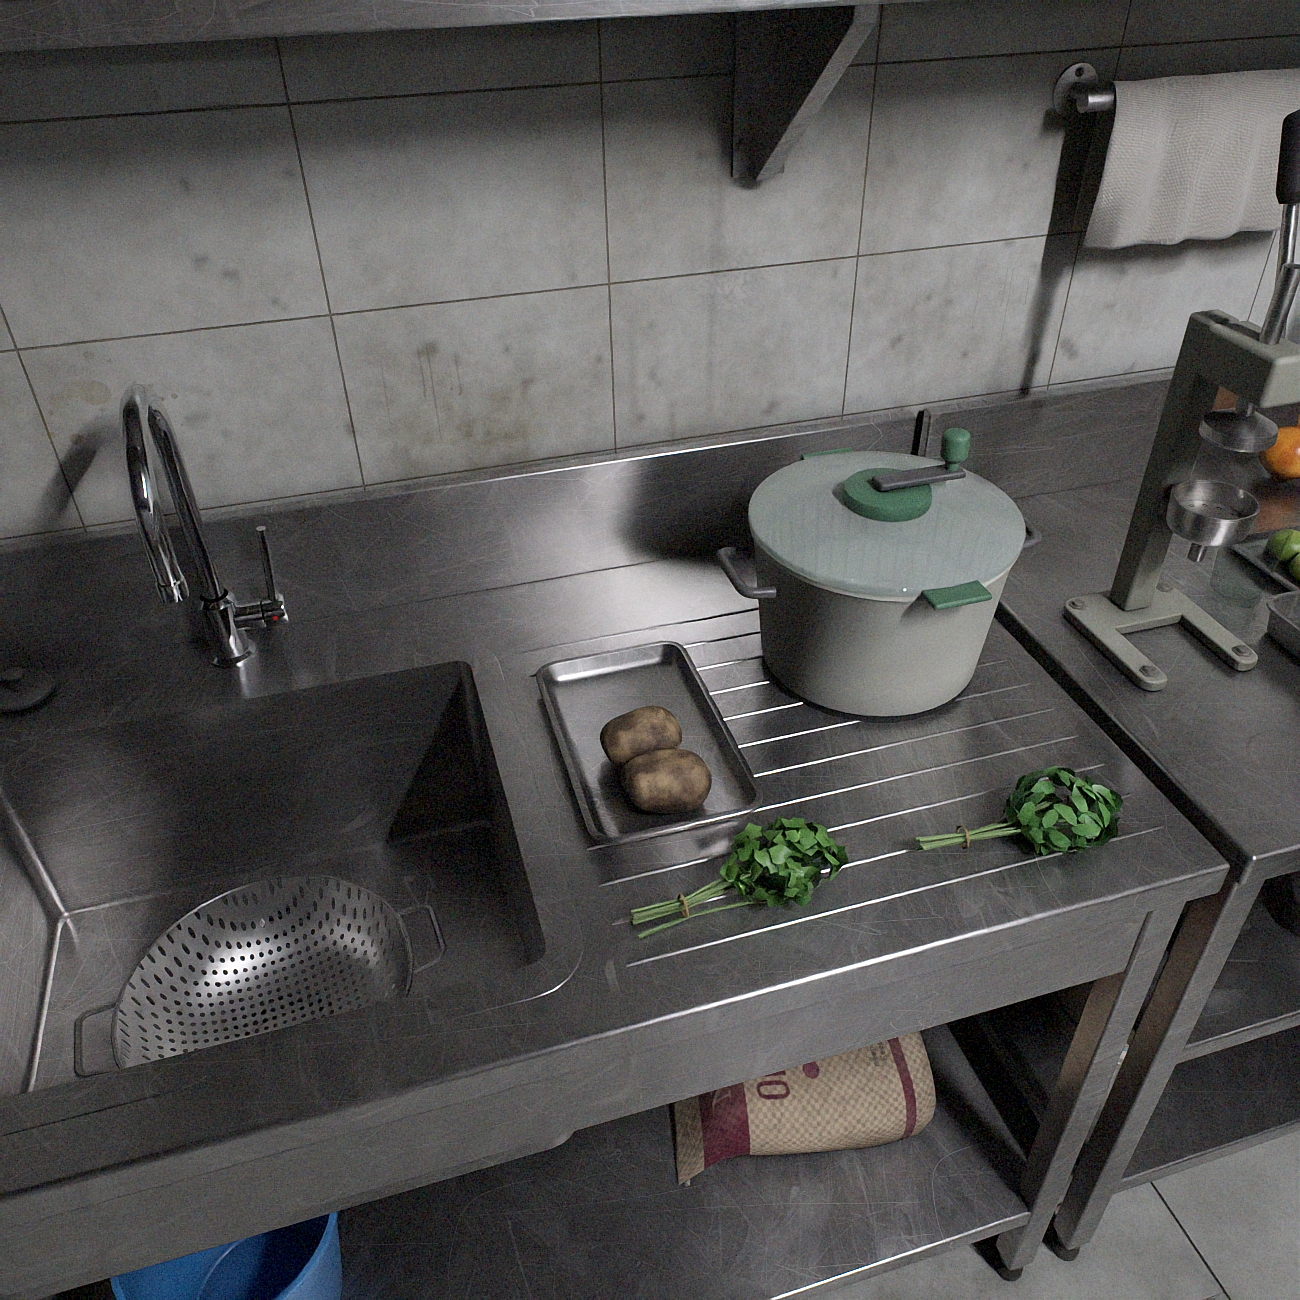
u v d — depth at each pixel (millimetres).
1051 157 1270
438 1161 920
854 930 929
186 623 1258
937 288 1326
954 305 1346
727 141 1151
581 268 1184
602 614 1307
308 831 1319
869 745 1116
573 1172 1426
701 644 1257
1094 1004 1148
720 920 940
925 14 1136
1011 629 1305
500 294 1175
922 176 1237
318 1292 1204
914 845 1006
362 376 1182
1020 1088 1538
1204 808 1041
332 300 1128
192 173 1024
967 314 1359
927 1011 1014
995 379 1429
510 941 1244
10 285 1034
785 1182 1412
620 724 1067
